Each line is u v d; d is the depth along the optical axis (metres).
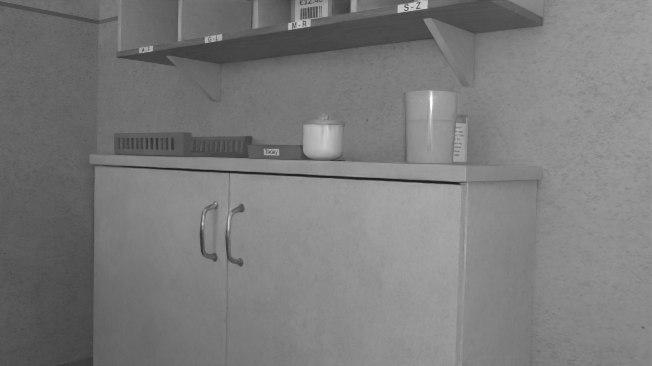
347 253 1.276
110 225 1.851
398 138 1.597
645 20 1.221
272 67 1.885
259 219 1.441
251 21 1.942
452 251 1.121
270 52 1.787
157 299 1.703
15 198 2.299
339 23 1.381
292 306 1.377
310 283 1.342
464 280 1.129
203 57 1.908
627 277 1.249
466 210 1.124
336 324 1.297
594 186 1.288
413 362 1.177
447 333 1.130
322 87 1.759
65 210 2.447
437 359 1.144
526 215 1.326
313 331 1.339
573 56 1.312
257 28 1.538
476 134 1.458
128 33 1.958
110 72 2.465
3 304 2.282
